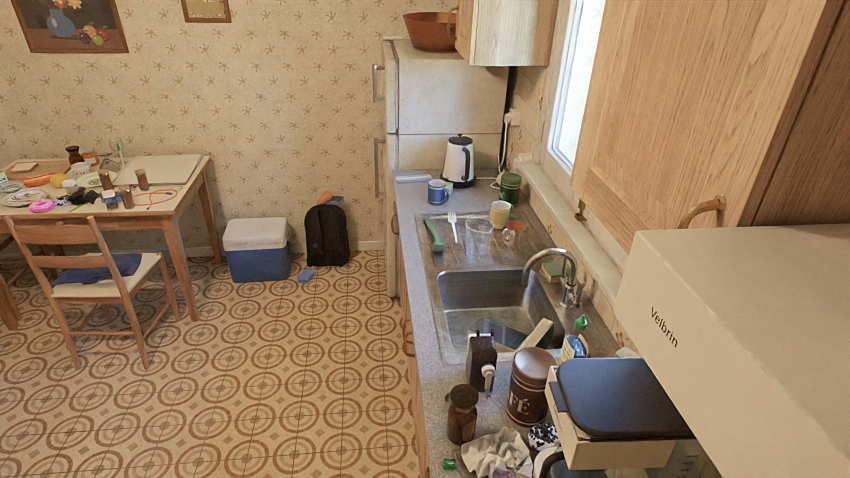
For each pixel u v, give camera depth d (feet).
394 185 7.844
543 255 4.985
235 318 9.377
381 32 9.170
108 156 9.736
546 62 6.528
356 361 8.538
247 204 10.621
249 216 10.771
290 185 10.515
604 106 2.825
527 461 3.669
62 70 8.846
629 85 2.541
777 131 1.637
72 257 7.015
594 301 5.395
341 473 6.747
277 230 10.064
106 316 9.082
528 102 7.383
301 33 9.014
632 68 2.507
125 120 9.425
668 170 2.234
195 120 9.584
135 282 7.800
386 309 9.756
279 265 10.232
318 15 8.895
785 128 1.635
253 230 10.032
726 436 1.303
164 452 6.919
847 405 1.083
